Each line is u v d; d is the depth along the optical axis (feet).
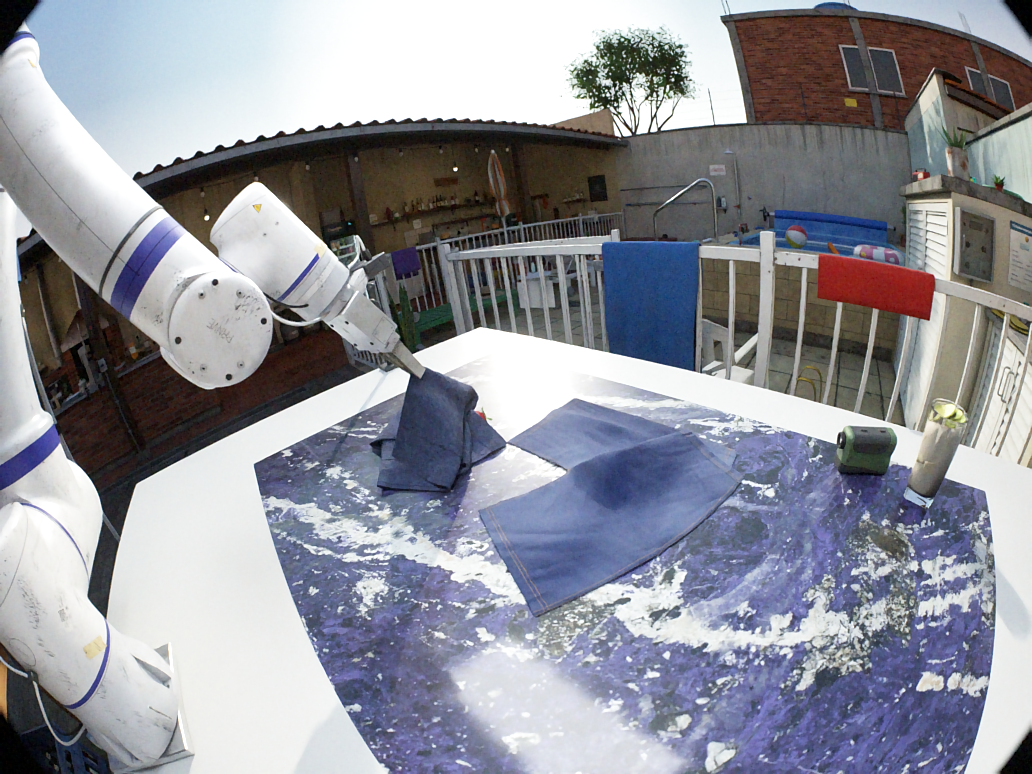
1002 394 1.943
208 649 0.987
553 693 0.917
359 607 1.281
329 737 0.757
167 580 1.306
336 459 2.337
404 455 2.072
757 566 1.173
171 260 0.694
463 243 24.978
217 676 0.878
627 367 2.986
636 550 1.384
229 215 1.095
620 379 2.812
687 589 1.176
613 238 5.407
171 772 0.378
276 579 1.408
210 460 2.512
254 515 1.849
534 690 0.935
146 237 0.619
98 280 0.550
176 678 0.781
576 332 12.659
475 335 4.380
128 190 0.554
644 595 1.199
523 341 3.927
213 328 0.800
